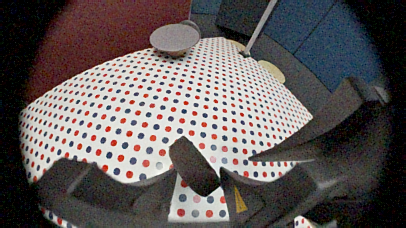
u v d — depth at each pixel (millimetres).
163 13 486
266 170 297
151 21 487
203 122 322
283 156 96
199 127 311
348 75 492
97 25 325
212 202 229
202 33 859
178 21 583
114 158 220
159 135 274
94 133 229
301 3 478
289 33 679
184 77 391
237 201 71
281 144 87
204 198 230
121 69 344
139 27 474
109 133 241
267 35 824
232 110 370
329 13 386
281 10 611
